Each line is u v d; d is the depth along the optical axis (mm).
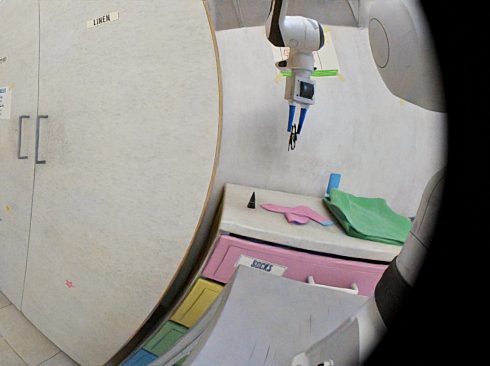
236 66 467
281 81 319
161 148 328
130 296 334
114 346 315
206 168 255
